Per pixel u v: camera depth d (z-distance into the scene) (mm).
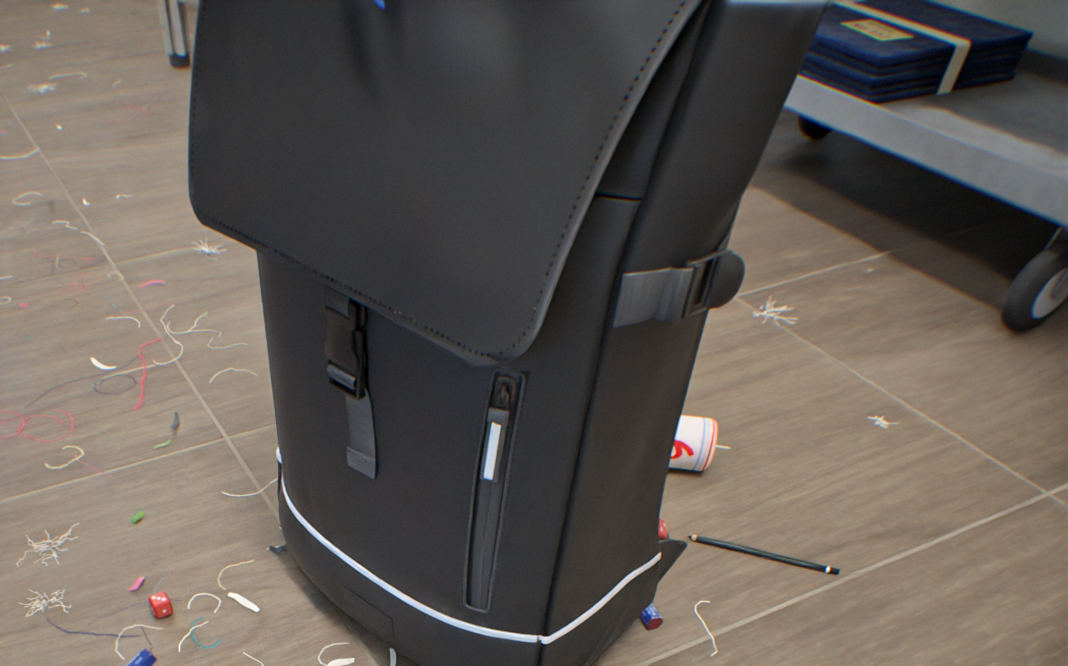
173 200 1272
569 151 357
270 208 477
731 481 837
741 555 768
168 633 709
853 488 829
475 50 377
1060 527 791
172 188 1301
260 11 443
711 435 810
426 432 497
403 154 403
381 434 524
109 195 1285
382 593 624
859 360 979
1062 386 943
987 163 959
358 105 416
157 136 1441
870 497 820
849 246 1166
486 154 378
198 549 776
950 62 1109
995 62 1141
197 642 701
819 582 745
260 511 810
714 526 794
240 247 1171
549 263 369
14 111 1524
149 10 1953
